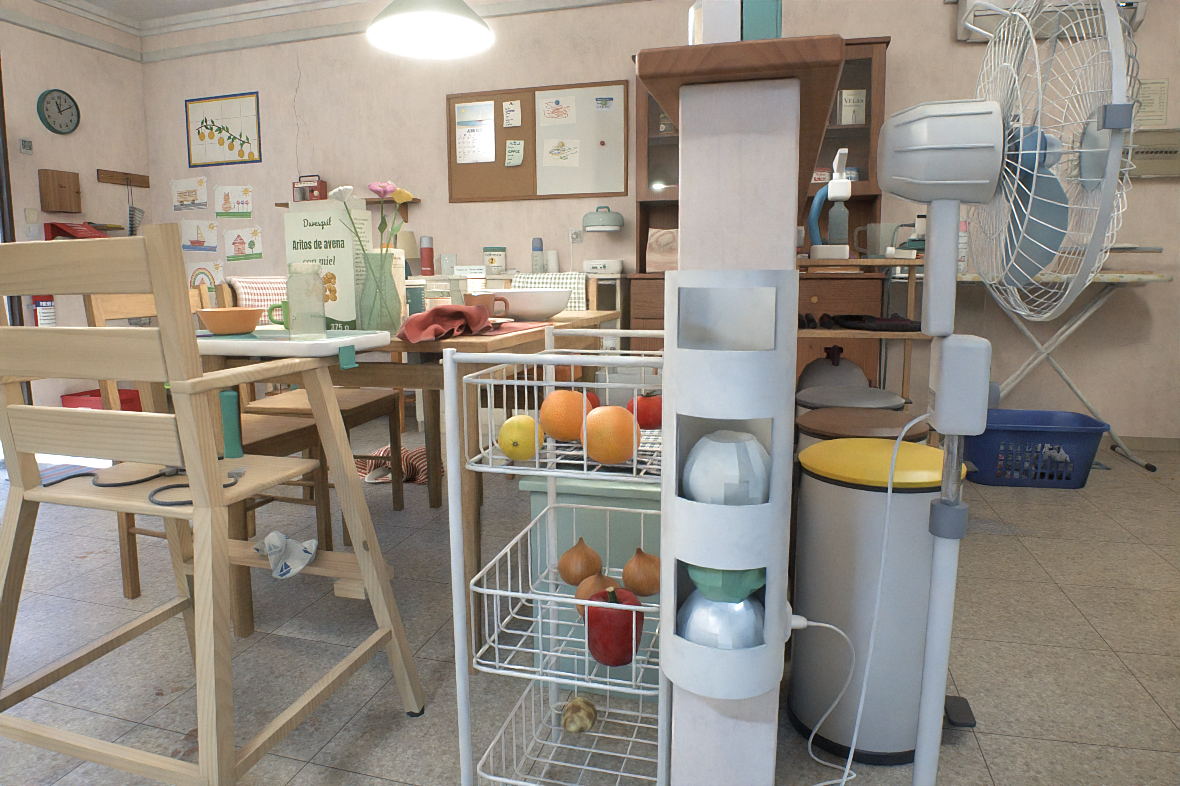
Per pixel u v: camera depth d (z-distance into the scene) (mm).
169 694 1519
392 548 2372
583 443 903
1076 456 2880
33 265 981
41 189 4123
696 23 863
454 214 4334
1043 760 1279
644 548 1456
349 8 4324
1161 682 1509
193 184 4800
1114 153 654
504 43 4105
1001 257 1004
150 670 1613
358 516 1312
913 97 3592
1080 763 1265
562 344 2150
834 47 667
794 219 728
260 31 4506
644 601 1472
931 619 940
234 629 1776
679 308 662
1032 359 3441
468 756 949
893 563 1229
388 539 2454
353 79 4383
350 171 4476
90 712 1445
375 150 4411
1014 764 1272
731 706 819
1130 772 1233
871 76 3375
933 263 871
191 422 974
